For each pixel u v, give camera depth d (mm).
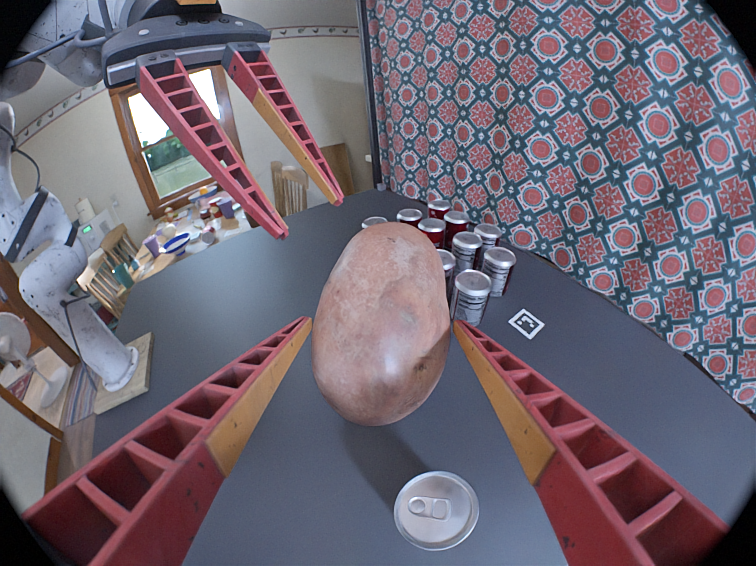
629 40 162
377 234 116
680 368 255
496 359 76
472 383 349
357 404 89
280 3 919
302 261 658
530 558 139
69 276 234
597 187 381
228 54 93
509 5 296
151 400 327
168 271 705
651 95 191
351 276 104
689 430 164
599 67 250
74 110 672
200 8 69
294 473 259
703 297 220
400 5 500
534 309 452
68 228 233
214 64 101
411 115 755
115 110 920
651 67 160
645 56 156
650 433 200
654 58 144
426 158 811
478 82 497
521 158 507
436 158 760
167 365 395
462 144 648
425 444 285
